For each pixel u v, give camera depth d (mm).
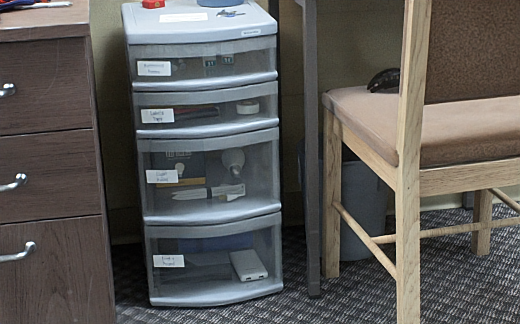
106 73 2239
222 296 2039
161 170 1924
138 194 2271
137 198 2367
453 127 1710
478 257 2243
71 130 1583
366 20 2325
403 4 2330
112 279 1969
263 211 2000
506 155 1669
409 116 1568
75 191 1620
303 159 2208
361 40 2341
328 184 2073
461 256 2252
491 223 1946
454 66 1549
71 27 1501
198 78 1883
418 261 1665
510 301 2024
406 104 1556
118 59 2234
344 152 2378
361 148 1846
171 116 1879
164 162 2106
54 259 1656
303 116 2380
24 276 1656
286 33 2295
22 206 1610
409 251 1655
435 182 1647
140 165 1956
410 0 1484
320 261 2253
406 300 1679
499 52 1563
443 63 1541
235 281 2107
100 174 1750
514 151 1667
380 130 1722
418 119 1575
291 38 2302
